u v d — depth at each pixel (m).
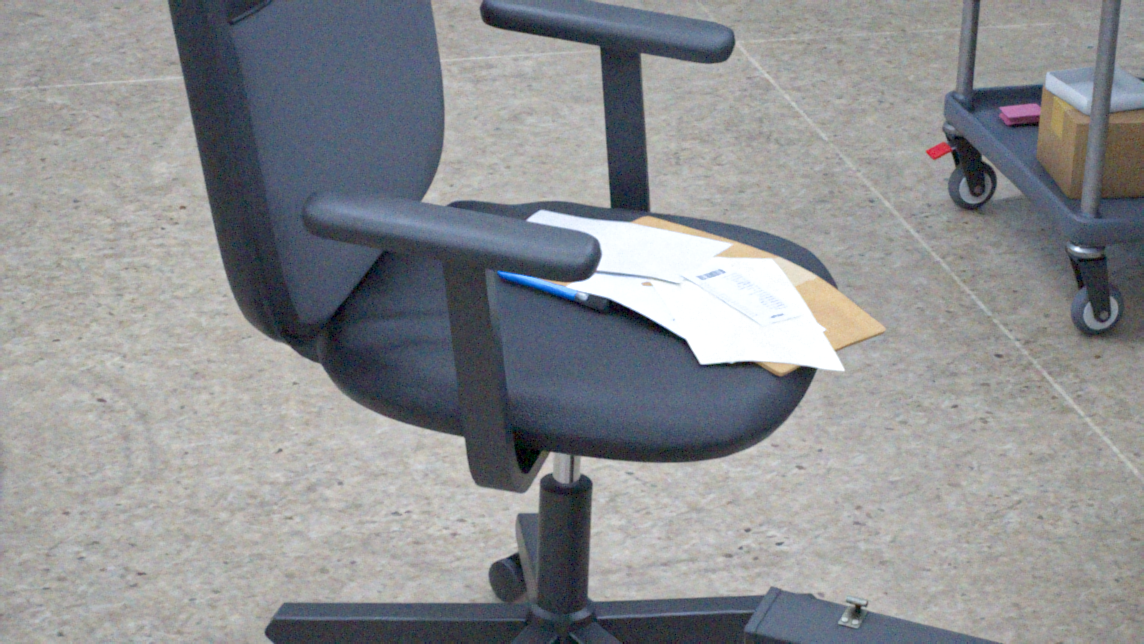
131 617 3.610
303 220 2.886
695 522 3.861
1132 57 5.395
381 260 3.251
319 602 3.427
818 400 4.172
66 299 4.370
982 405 4.175
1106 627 3.665
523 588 3.653
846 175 4.871
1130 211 4.375
